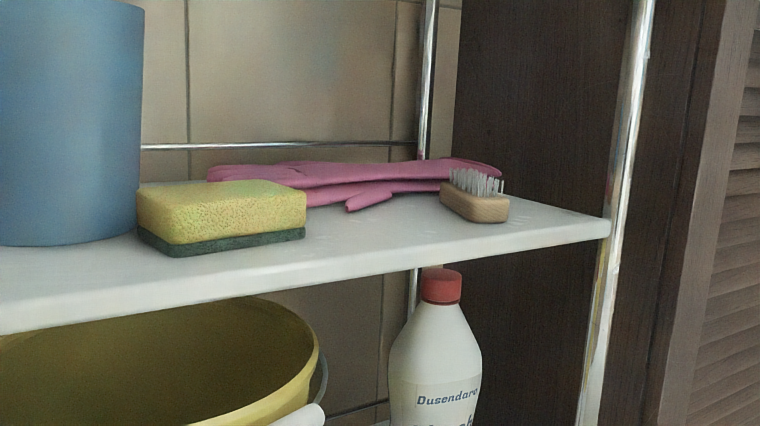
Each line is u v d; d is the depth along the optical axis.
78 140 0.345
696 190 0.529
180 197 0.356
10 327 0.268
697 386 0.615
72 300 0.280
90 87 0.343
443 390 0.555
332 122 0.696
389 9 0.707
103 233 0.370
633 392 0.595
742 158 0.573
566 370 0.665
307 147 0.653
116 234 0.380
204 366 0.578
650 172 0.561
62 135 0.339
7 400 0.453
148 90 0.577
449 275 0.565
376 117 0.728
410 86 0.746
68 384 0.517
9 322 0.267
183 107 0.599
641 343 0.583
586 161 0.621
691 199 0.532
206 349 0.576
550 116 0.657
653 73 0.551
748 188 0.588
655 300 0.568
